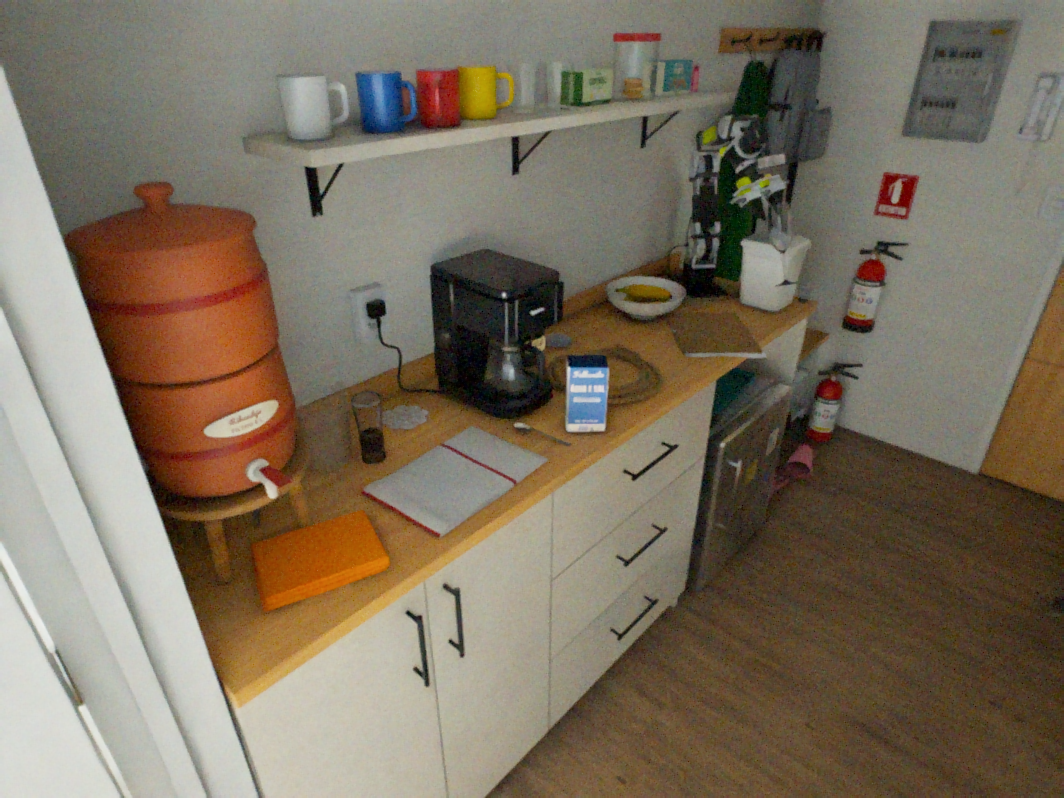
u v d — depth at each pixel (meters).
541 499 1.265
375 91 1.131
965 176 2.457
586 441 1.392
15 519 0.628
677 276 2.239
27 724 0.661
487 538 1.210
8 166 0.539
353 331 1.447
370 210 1.377
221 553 1.016
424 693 1.225
